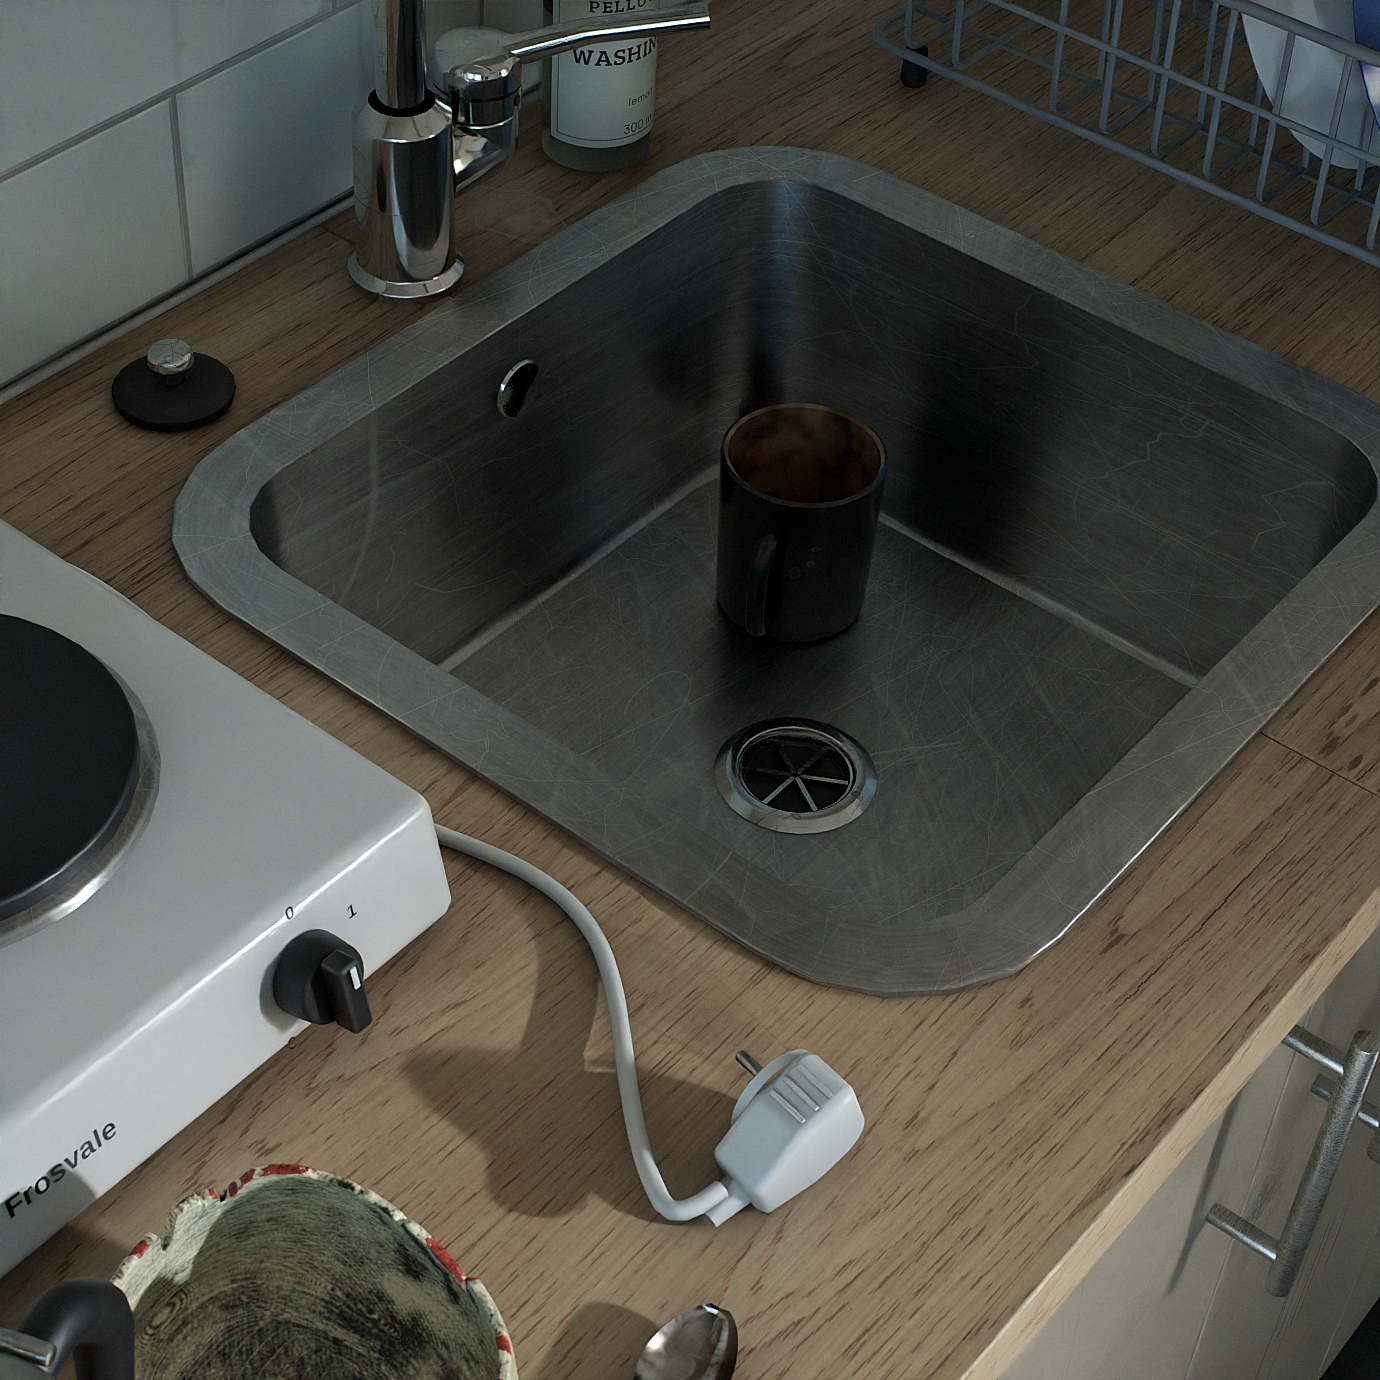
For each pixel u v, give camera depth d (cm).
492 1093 87.0
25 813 85.0
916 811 121.3
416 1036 88.6
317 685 101.0
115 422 112.2
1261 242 127.3
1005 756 124.3
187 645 93.3
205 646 102.2
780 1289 82.0
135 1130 81.8
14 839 84.1
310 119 121.3
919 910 116.7
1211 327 121.1
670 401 133.0
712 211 128.0
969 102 135.5
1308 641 105.3
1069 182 130.4
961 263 125.1
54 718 88.3
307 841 86.5
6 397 112.9
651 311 127.7
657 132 131.8
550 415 124.7
